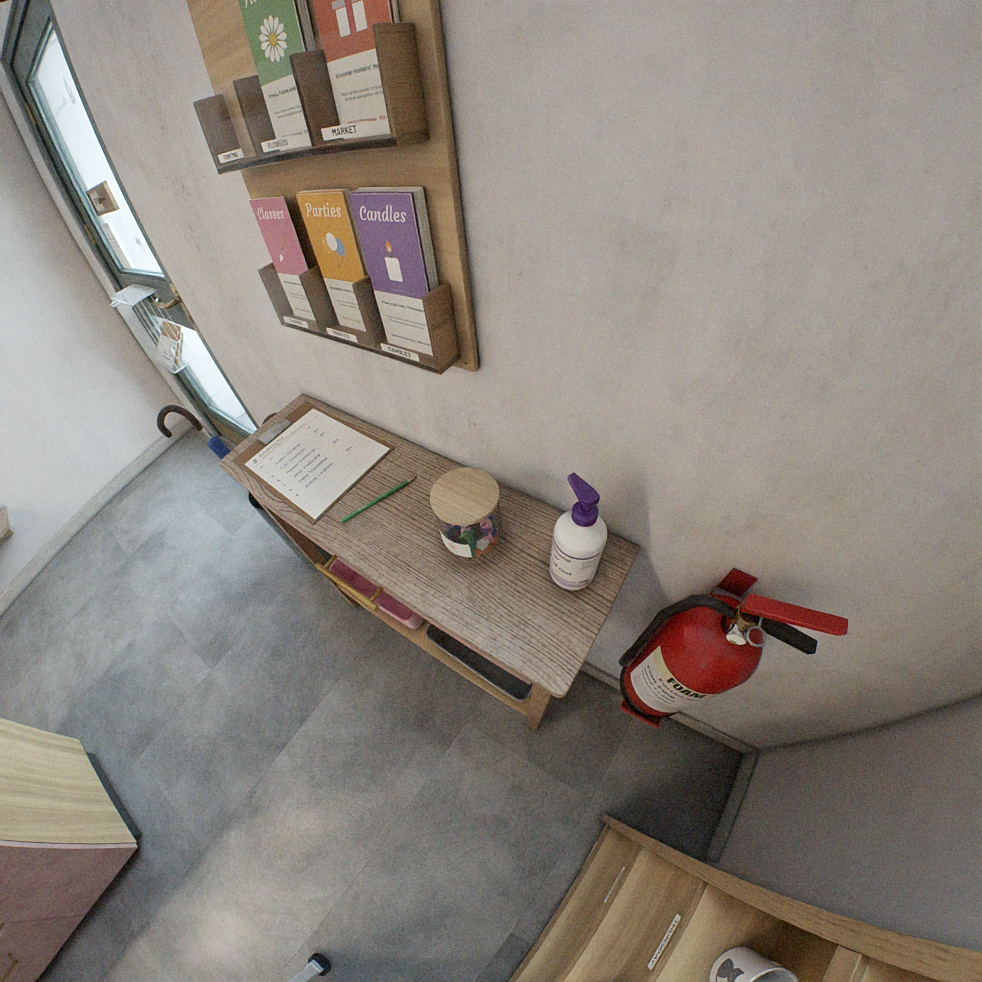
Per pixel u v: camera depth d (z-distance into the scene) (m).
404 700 1.287
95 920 0.734
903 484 0.312
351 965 0.771
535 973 0.688
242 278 0.742
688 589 0.653
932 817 0.347
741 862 0.741
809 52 0.150
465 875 0.944
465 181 0.364
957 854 0.266
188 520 1.849
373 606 0.700
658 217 0.297
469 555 0.619
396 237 0.415
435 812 1.063
